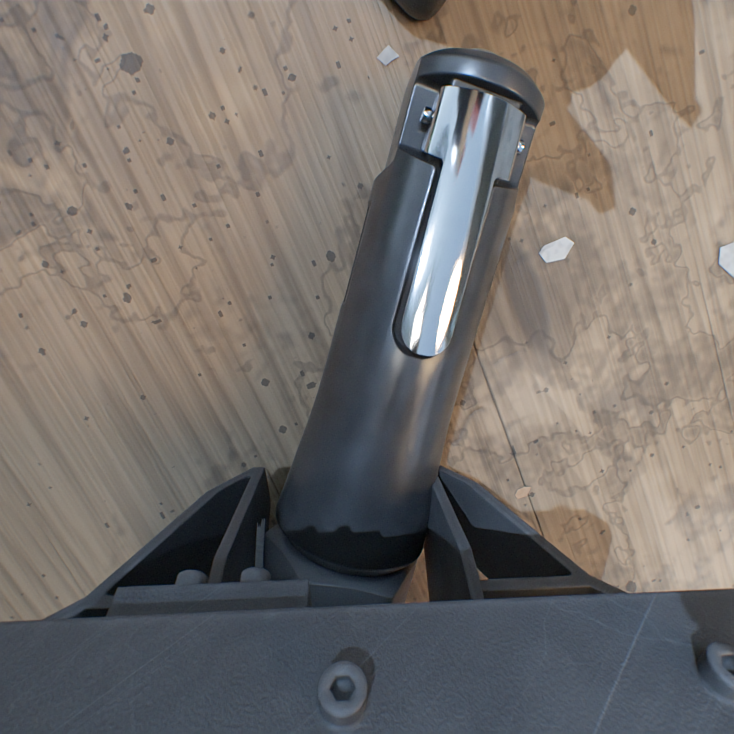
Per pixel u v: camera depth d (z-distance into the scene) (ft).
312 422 0.350
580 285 0.427
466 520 0.371
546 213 0.411
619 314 0.437
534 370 0.440
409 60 0.375
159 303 0.395
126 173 0.372
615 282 0.430
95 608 0.270
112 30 0.351
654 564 0.500
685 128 0.407
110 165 0.369
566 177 0.406
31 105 0.356
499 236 0.320
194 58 0.360
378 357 0.314
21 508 0.420
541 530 0.477
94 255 0.382
